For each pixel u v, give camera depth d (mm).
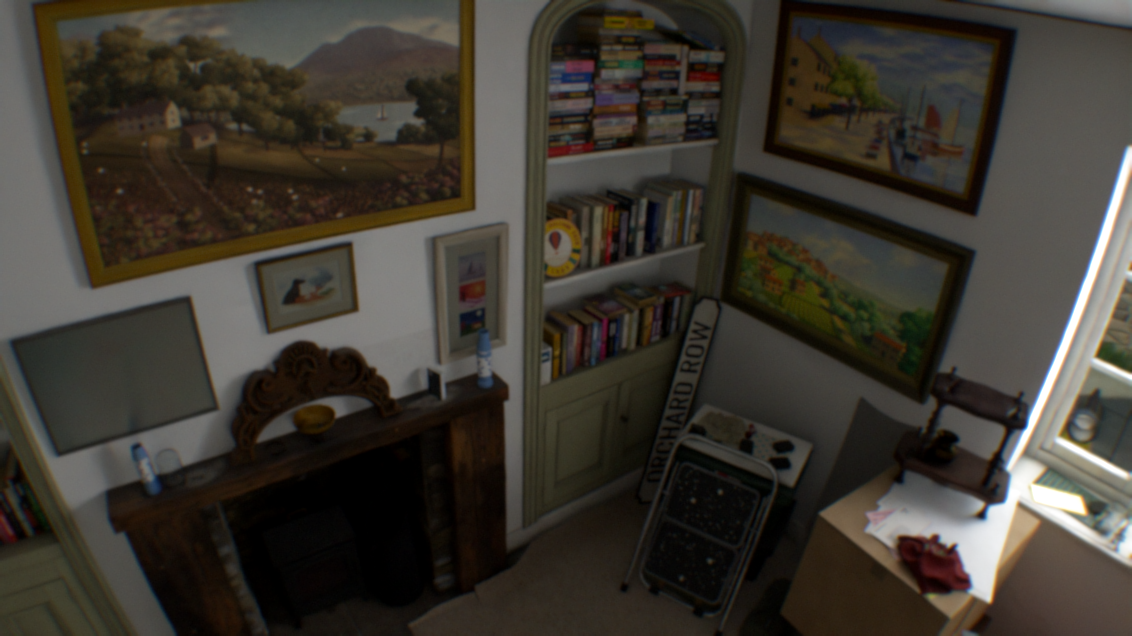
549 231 2401
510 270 2246
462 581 2584
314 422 1962
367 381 1990
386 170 1808
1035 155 1702
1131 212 1684
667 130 2471
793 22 2292
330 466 2768
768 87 2503
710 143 2629
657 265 3167
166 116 1392
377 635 2422
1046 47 1576
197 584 1815
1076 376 1969
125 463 1661
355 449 1979
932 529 1784
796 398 2782
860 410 2479
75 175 1304
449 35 1745
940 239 2024
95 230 1389
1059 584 1863
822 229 2441
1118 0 929
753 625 2385
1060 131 1614
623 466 3184
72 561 1635
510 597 2640
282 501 2680
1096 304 1850
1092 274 1737
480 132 1957
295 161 1638
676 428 3119
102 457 1611
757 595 2657
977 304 1990
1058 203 1676
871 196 2246
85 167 1319
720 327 3082
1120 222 1723
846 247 2369
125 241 1446
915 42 1916
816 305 2560
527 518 2834
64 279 1392
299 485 2704
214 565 1830
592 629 2501
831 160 2327
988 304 1955
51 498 1531
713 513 2528
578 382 2703
